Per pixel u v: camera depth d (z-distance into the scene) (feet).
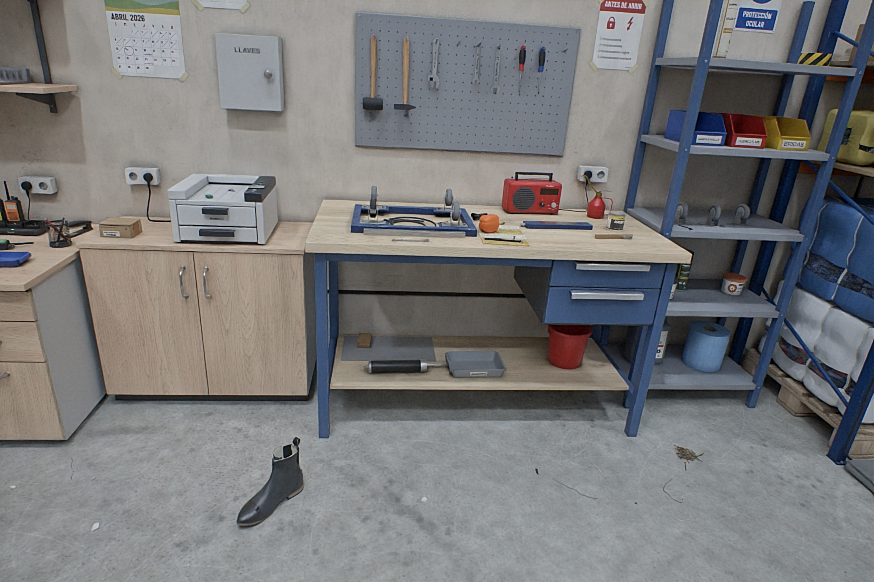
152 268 7.598
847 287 8.328
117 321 7.848
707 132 7.687
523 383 8.300
